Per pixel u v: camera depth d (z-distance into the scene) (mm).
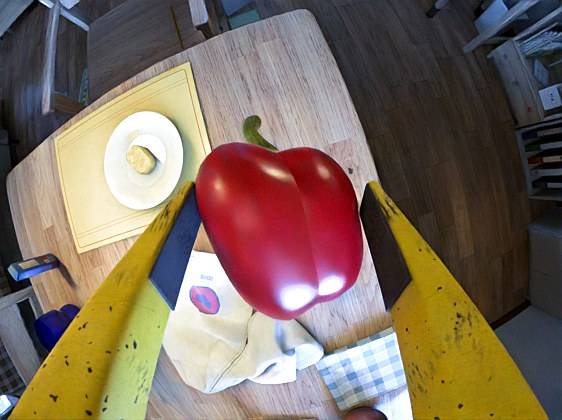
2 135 971
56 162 371
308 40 326
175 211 81
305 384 374
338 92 331
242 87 339
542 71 692
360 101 1018
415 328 53
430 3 933
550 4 508
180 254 80
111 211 364
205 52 337
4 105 1150
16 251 982
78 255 383
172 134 332
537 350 687
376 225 84
